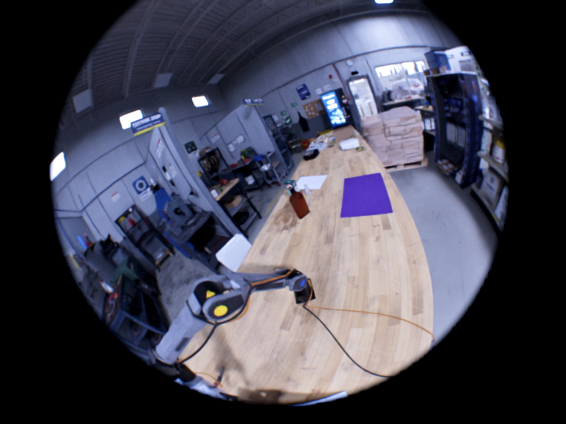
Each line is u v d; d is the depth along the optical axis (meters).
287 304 0.365
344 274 0.388
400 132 1.418
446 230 0.552
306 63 3.691
